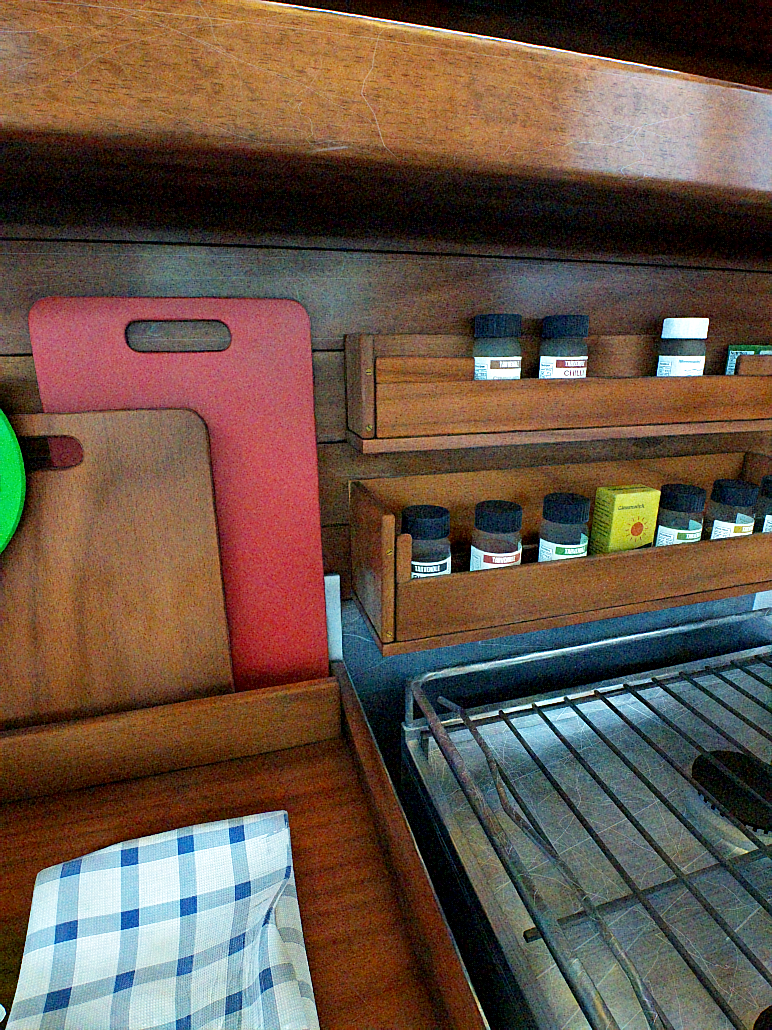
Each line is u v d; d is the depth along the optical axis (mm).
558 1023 286
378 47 284
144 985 295
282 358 463
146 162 313
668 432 537
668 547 510
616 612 513
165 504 444
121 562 443
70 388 423
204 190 373
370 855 388
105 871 334
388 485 532
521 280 514
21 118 251
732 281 582
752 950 333
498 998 335
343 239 459
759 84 518
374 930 337
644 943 339
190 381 447
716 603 723
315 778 458
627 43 471
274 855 351
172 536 450
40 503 417
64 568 431
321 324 475
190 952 313
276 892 324
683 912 358
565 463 591
